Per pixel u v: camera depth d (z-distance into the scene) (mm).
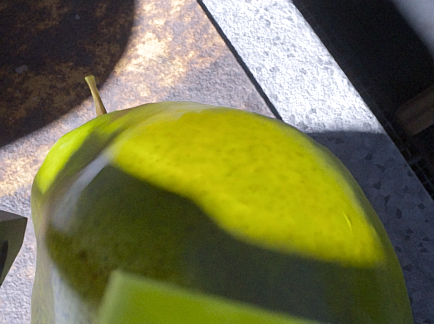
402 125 630
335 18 685
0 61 255
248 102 251
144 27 260
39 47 257
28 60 255
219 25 266
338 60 653
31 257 232
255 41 264
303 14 708
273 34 265
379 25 683
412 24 685
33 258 232
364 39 678
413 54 674
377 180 248
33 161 243
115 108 249
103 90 251
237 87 253
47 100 250
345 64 691
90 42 257
